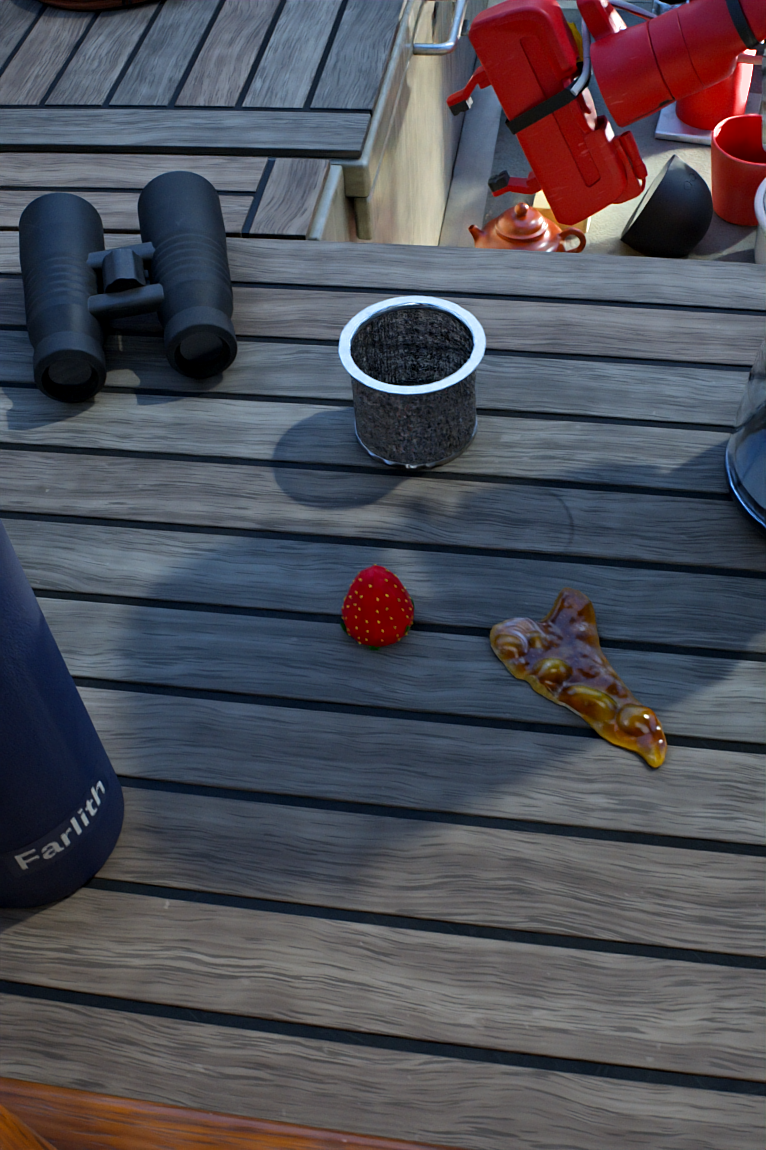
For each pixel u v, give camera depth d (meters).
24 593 0.430
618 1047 0.481
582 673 0.581
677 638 0.596
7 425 0.716
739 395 0.694
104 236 0.822
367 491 0.666
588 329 0.735
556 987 0.497
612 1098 0.469
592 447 0.676
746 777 0.549
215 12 1.008
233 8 1.007
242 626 0.616
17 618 0.422
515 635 0.597
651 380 0.705
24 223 0.758
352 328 0.656
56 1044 0.495
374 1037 0.491
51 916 0.529
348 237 0.914
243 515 0.661
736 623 0.599
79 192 0.856
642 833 0.537
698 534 0.634
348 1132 0.388
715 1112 0.463
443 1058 0.483
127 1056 0.491
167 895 0.533
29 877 0.508
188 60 0.960
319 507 0.661
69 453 0.701
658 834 0.536
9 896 0.518
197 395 0.723
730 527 0.636
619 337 0.729
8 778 0.455
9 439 0.709
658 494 0.654
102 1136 0.389
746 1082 0.471
